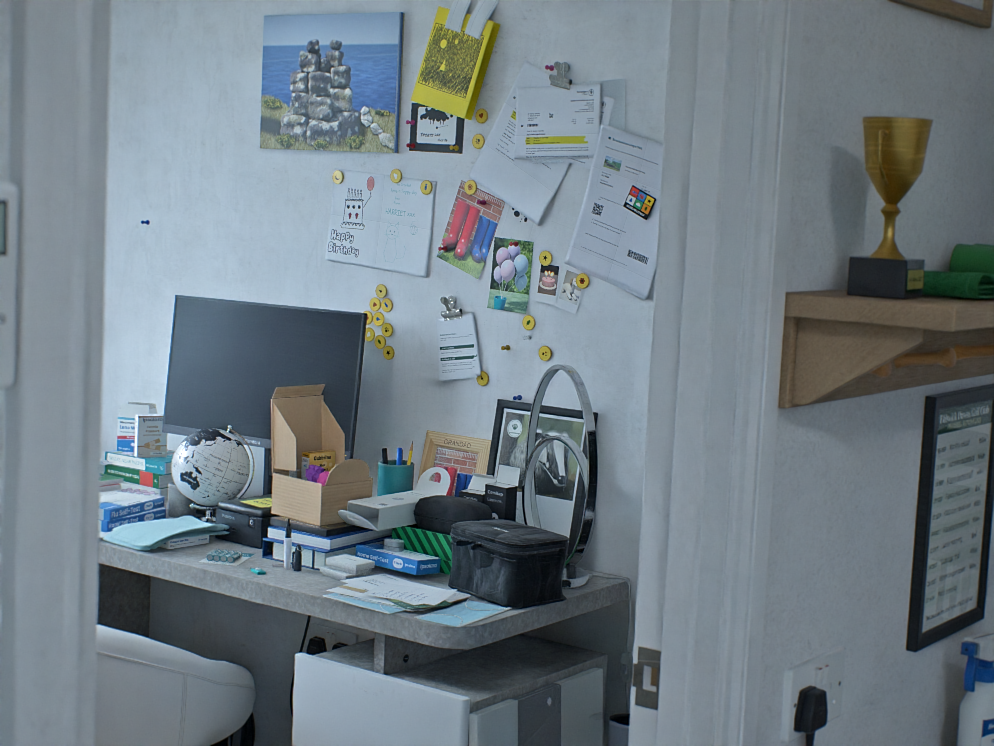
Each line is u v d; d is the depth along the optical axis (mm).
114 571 4104
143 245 4206
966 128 2198
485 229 3583
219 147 4031
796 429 1878
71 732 1050
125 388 4276
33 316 992
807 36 1801
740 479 1763
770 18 1712
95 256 1034
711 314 1750
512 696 3051
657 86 3317
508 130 3528
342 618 3081
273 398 3759
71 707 1048
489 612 3049
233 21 3979
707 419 1766
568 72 3437
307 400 3525
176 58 4099
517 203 3526
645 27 3325
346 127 3770
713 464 1769
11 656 1011
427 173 3666
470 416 3636
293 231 3907
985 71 2232
